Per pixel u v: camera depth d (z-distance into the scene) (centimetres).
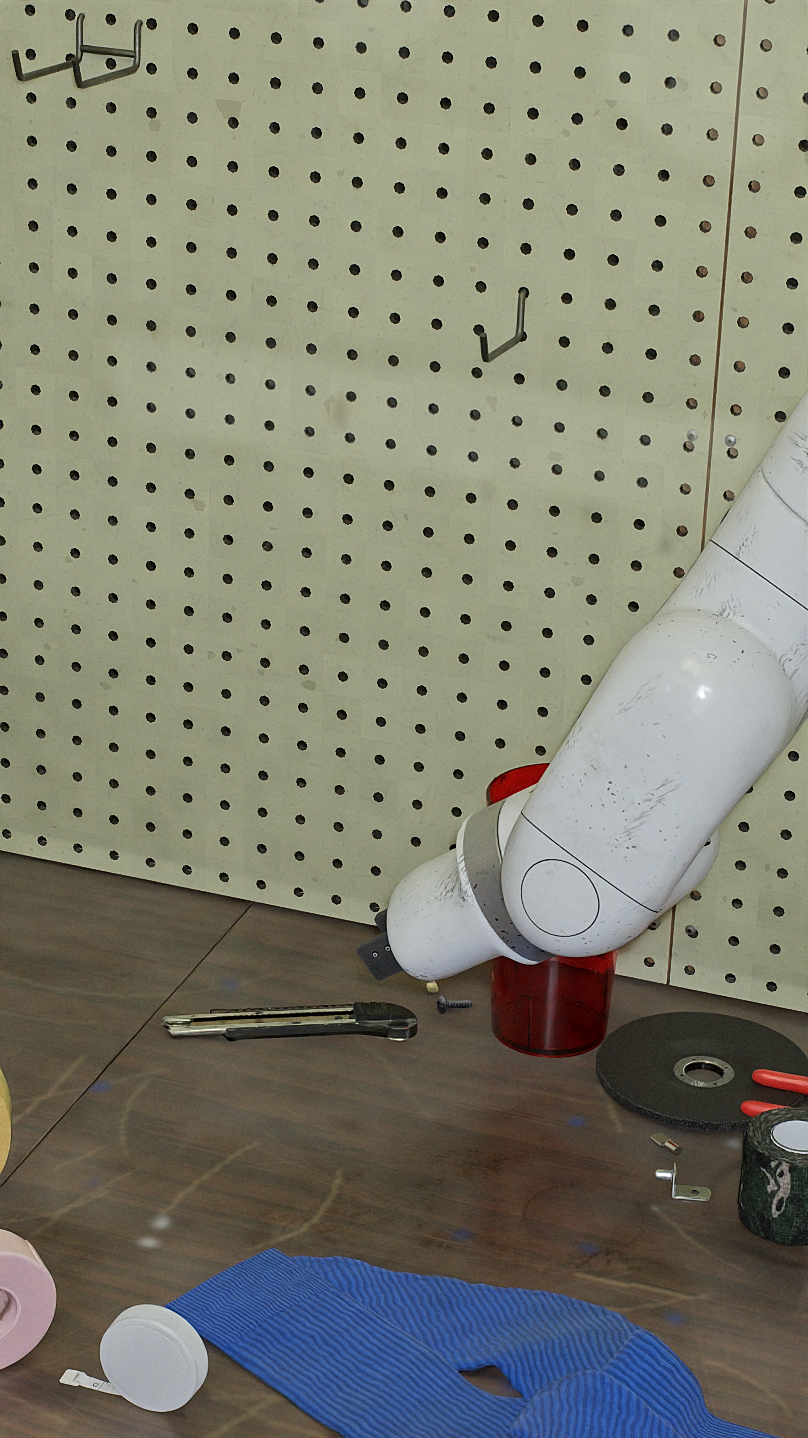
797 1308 160.0
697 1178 170.8
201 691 193.1
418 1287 159.6
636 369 175.3
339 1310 156.9
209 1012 185.5
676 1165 171.9
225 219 180.4
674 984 189.6
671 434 176.0
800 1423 151.2
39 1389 151.5
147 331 184.9
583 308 174.9
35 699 197.5
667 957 189.0
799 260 169.6
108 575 192.2
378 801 191.9
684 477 176.8
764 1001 187.9
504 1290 159.7
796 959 186.1
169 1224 164.9
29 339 187.8
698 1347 156.6
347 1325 155.7
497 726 187.0
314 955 192.3
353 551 185.8
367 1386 151.7
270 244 180.0
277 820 194.8
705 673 133.0
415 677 187.6
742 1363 155.5
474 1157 172.0
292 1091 177.6
